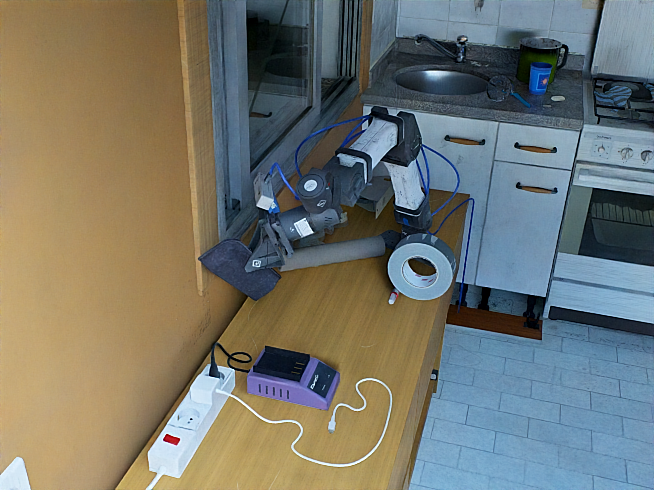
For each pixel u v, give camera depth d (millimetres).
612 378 2666
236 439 1313
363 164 1424
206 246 1462
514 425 2444
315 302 1692
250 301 1688
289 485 1226
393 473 1290
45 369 1016
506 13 2944
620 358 2767
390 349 1548
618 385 2633
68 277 1034
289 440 1315
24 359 966
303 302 1690
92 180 1053
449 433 2405
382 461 1277
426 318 1648
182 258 1393
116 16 1045
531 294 2848
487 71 2906
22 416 982
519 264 2802
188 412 1322
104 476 1233
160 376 1383
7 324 921
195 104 1309
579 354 2782
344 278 1783
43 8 890
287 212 1398
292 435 1326
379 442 1312
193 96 1296
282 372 1379
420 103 2583
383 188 2131
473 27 3004
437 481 2228
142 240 1228
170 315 1382
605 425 2455
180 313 1425
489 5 2947
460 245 2197
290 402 1393
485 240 2795
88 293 1092
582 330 2915
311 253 1794
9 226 894
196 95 1307
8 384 942
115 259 1152
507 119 2523
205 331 1566
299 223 1383
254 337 1572
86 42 986
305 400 1379
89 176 1044
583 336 2881
